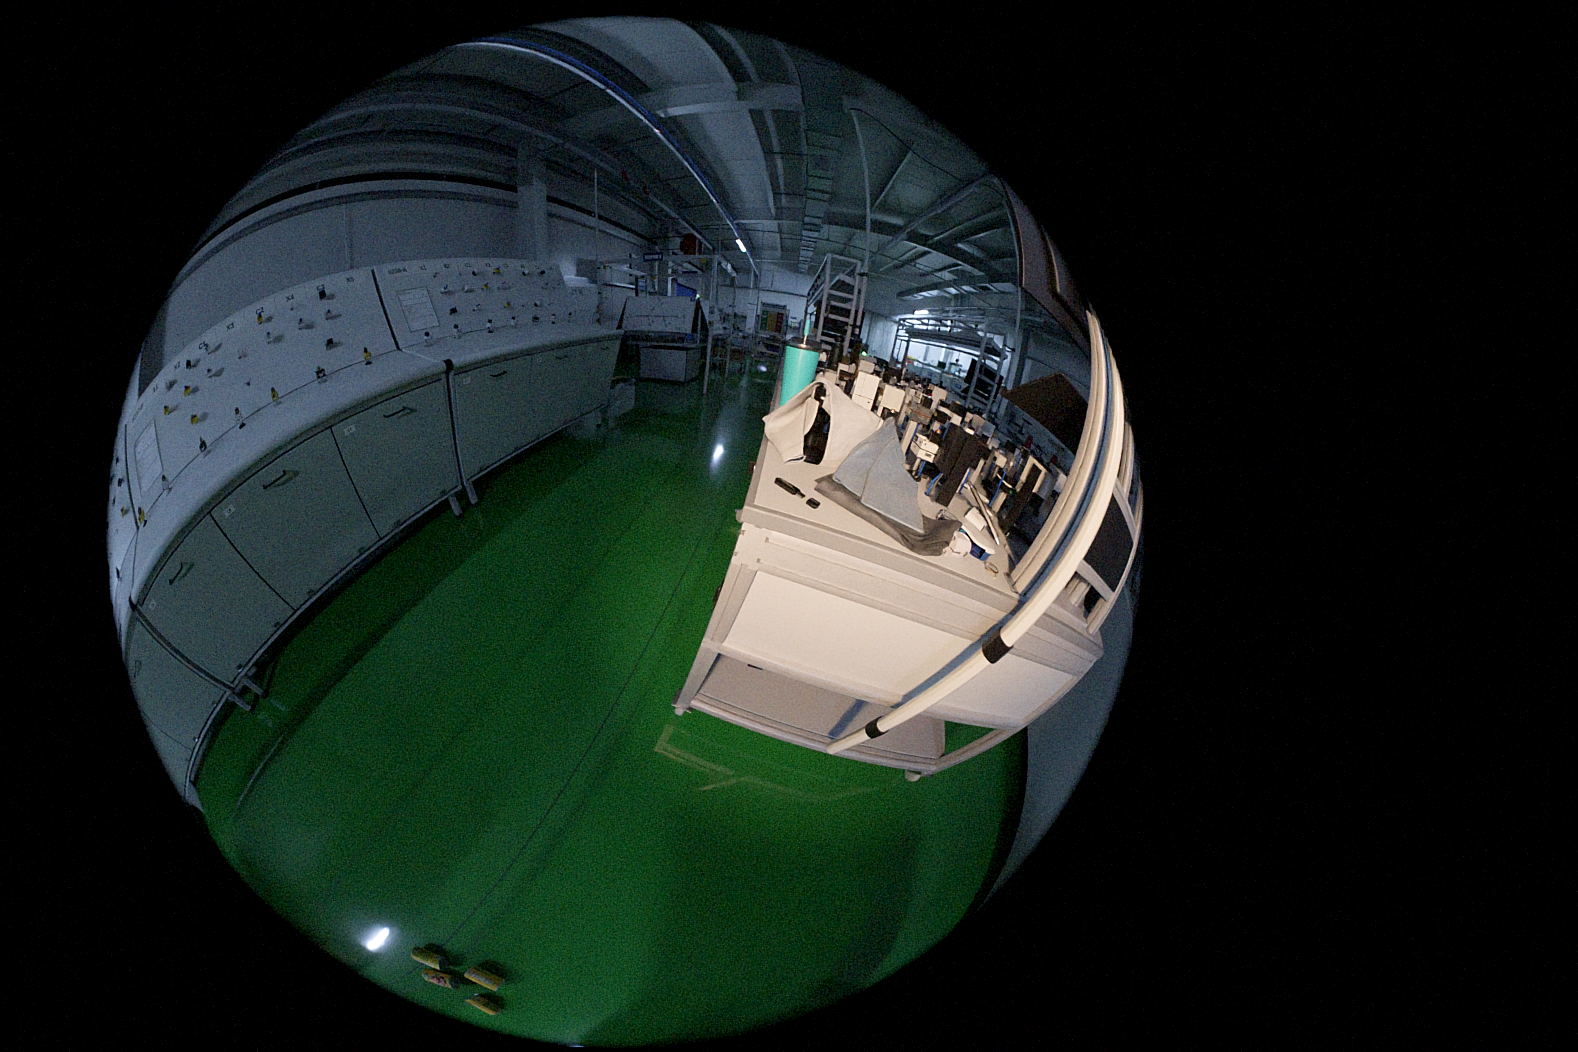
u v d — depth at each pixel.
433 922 0.270
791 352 0.601
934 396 0.681
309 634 1.051
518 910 0.393
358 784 0.596
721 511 1.850
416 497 1.404
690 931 0.349
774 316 5.961
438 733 0.828
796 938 0.238
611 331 2.202
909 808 0.483
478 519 1.818
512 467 2.374
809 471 0.422
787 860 0.492
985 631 0.236
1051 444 2.248
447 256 2.664
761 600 0.452
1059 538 0.119
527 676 1.039
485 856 0.525
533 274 1.950
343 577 1.389
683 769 0.779
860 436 0.389
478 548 1.603
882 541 0.291
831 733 0.656
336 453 0.860
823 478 0.397
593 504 1.922
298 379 0.811
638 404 3.730
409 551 1.580
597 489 2.066
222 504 0.434
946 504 0.344
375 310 1.058
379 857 0.405
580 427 3.063
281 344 0.672
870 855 0.407
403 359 1.150
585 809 0.683
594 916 0.404
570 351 1.917
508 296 1.800
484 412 1.551
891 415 0.390
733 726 0.879
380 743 0.748
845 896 0.315
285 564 0.782
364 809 0.530
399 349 1.269
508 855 0.541
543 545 1.620
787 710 0.736
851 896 0.304
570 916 0.398
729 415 3.427
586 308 5.397
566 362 1.957
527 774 0.759
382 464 1.107
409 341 1.284
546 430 2.241
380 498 1.181
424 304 1.296
